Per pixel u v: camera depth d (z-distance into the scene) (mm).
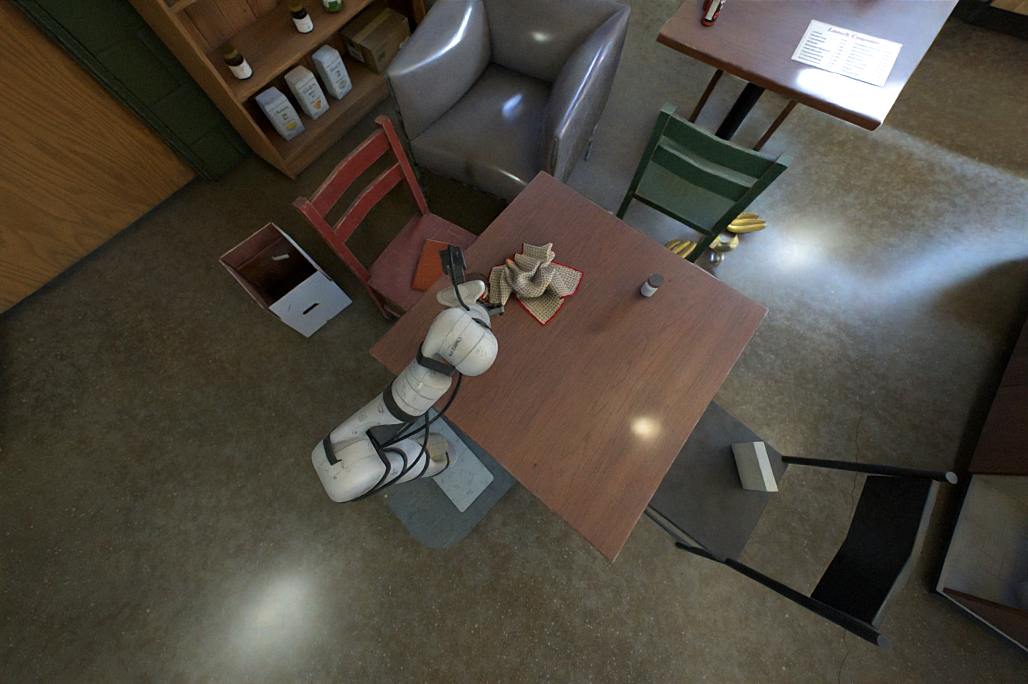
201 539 1535
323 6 1881
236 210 2045
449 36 1505
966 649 1441
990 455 1512
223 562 1509
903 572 784
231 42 1794
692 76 2372
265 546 1524
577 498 889
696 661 1410
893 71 1329
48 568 1514
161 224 2012
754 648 1425
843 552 906
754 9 1439
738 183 1243
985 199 2060
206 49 1758
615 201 2073
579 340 1018
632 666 1403
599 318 1039
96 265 1932
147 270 1924
